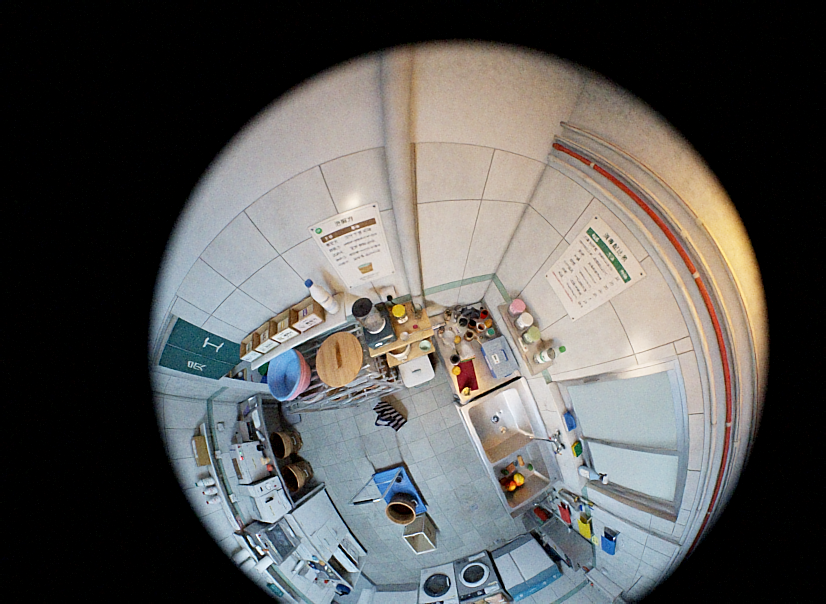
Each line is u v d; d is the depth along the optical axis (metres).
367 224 0.454
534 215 0.606
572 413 0.901
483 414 1.490
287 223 0.262
